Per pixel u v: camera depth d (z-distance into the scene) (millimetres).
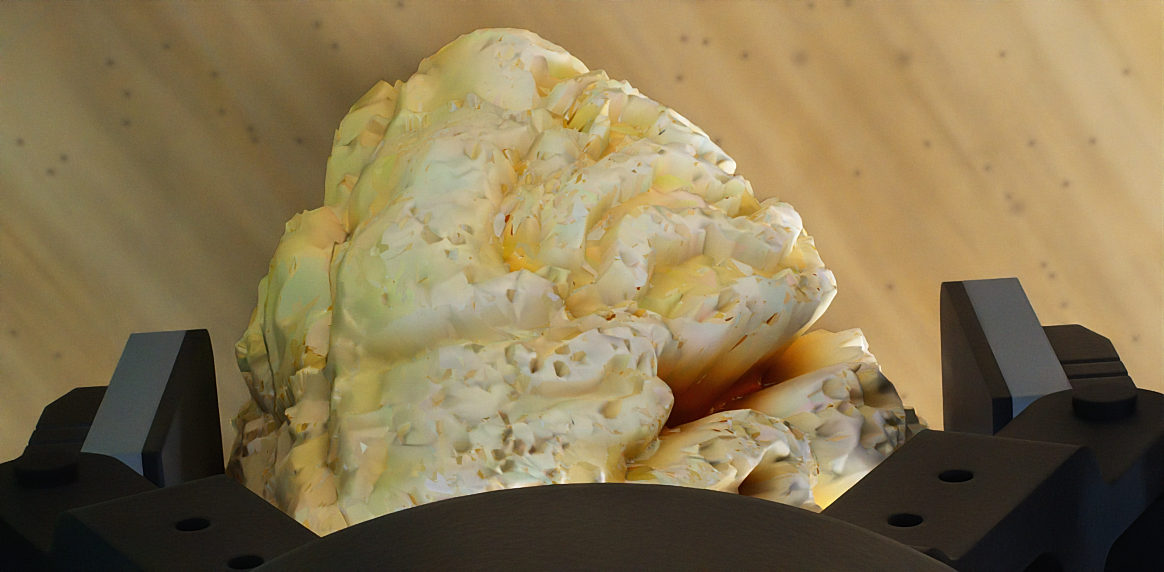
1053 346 281
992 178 326
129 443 259
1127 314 333
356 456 274
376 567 158
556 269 276
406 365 276
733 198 289
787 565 156
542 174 283
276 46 318
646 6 317
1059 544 224
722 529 159
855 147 324
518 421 271
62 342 330
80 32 316
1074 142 325
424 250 276
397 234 278
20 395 333
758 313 282
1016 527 216
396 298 275
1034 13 319
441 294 274
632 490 164
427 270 275
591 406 271
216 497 227
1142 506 239
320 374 283
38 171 322
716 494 164
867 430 285
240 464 292
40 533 237
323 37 317
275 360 288
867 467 284
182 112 320
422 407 272
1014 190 327
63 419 279
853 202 327
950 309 283
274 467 283
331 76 319
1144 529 244
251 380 294
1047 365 263
